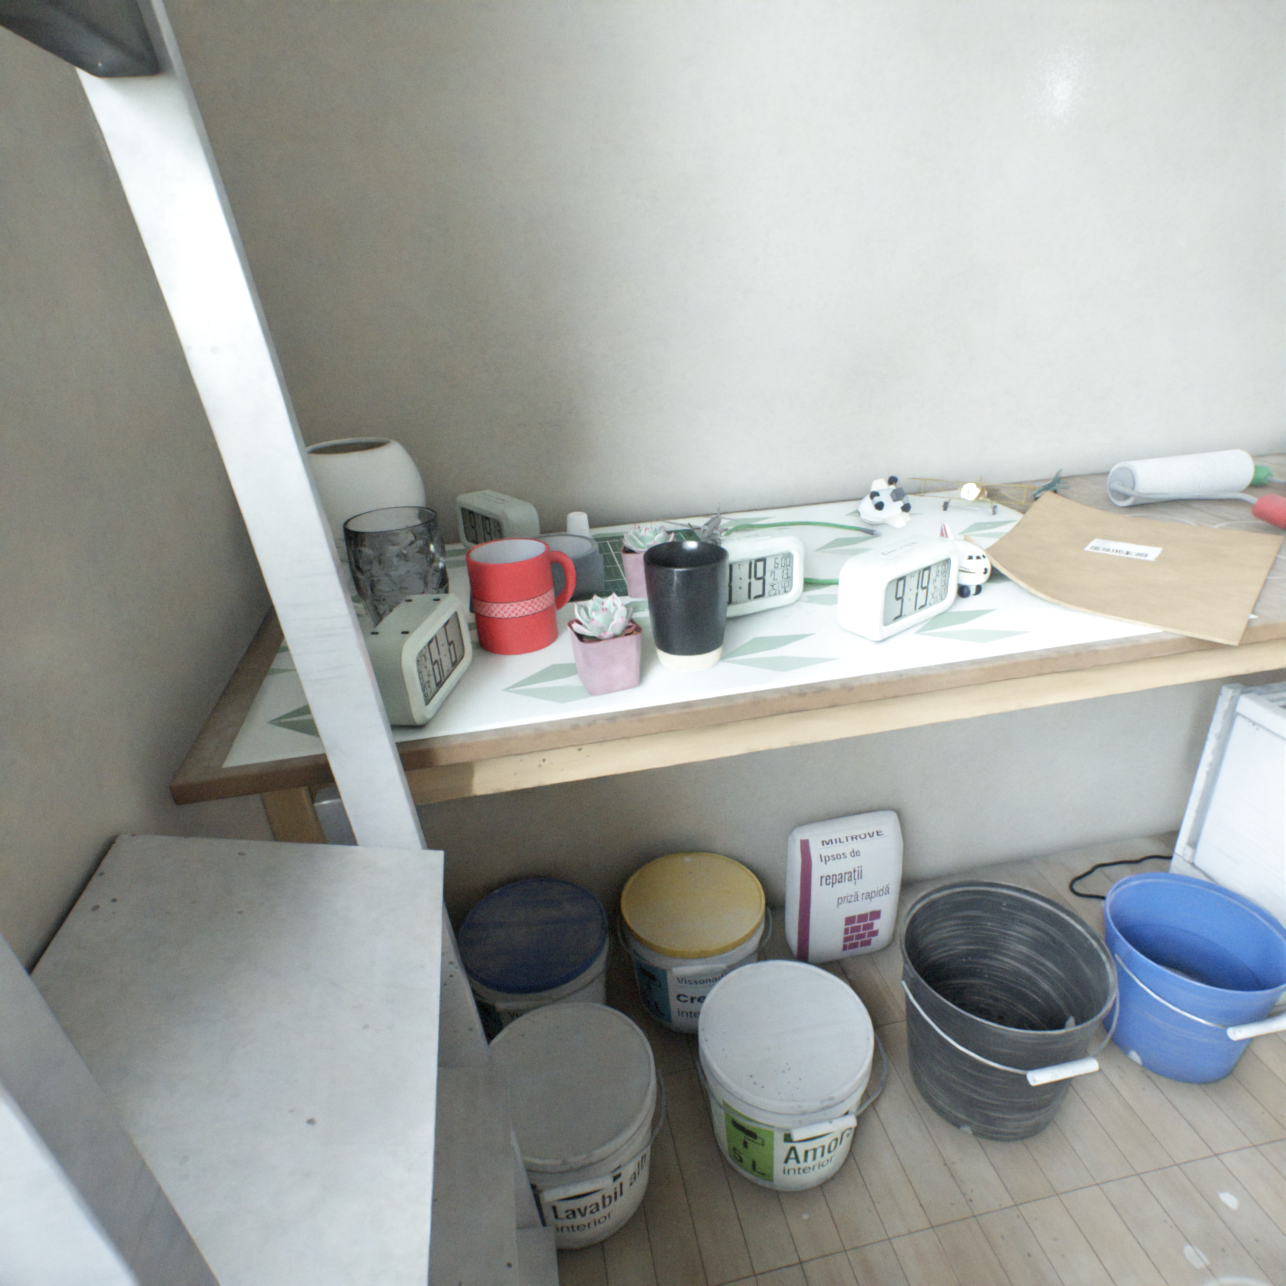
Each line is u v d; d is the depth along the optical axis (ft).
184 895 1.755
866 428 4.008
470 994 2.354
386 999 1.629
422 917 1.855
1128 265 3.940
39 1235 0.588
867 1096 4.043
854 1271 3.362
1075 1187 3.619
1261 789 4.094
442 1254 1.950
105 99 1.346
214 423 1.570
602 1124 3.283
